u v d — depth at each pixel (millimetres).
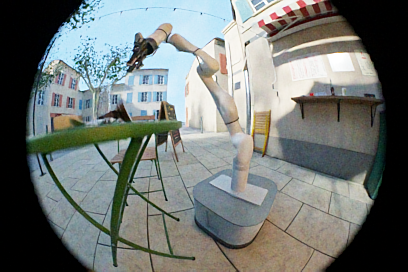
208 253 300
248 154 473
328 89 630
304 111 1089
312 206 406
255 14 1160
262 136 1933
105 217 344
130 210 535
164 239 369
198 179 1164
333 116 636
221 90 444
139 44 186
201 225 477
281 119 1514
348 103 361
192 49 350
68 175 462
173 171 1344
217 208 400
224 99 432
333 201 281
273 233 352
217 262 235
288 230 323
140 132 109
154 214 572
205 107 6898
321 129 844
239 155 472
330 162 669
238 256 258
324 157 777
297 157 1226
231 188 533
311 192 568
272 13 519
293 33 752
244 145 460
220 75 5519
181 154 2098
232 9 2140
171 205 708
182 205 723
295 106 1227
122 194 116
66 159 769
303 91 1039
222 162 1674
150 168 1369
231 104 439
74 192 327
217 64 402
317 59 617
